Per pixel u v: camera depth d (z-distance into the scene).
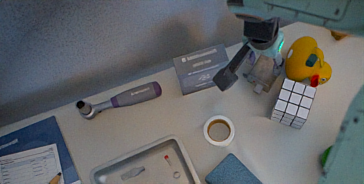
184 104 0.679
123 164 0.657
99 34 0.595
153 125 0.674
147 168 0.661
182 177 0.658
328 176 0.262
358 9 0.246
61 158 0.658
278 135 0.671
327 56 0.689
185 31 0.674
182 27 0.659
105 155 0.668
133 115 0.677
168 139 0.647
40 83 0.668
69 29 0.559
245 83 0.684
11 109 0.718
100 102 0.680
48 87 0.690
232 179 0.637
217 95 0.681
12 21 0.504
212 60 0.597
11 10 0.485
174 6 0.595
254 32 0.475
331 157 0.261
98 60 0.663
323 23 0.273
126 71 0.734
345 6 0.254
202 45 0.744
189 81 0.629
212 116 0.676
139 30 0.622
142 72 0.761
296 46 0.635
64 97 0.745
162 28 0.640
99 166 0.641
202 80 0.640
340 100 0.679
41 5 0.495
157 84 0.662
